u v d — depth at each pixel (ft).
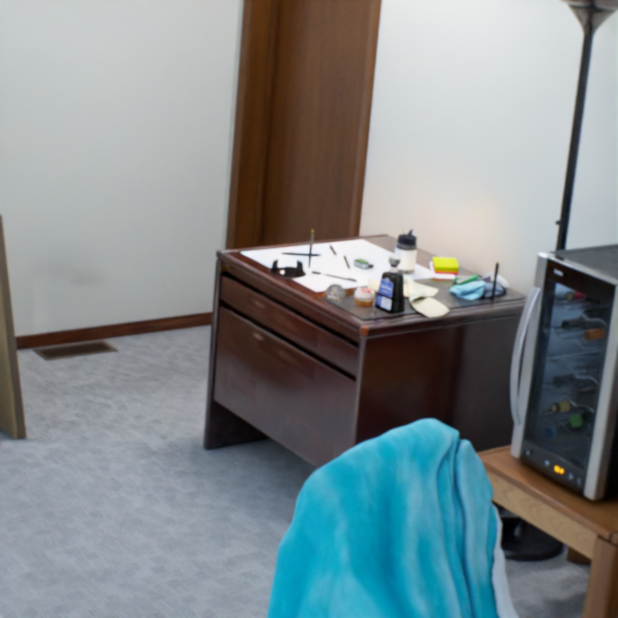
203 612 14.877
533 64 16.916
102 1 20.490
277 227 22.235
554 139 16.778
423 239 18.854
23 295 21.173
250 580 15.585
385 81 19.131
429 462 11.641
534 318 14.591
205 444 18.603
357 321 15.839
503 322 16.753
